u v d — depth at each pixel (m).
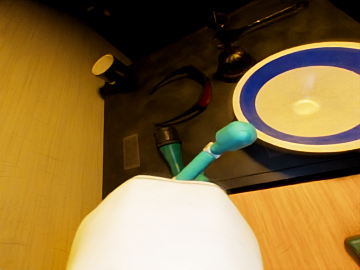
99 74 0.462
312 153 0.269
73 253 0.068
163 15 1.330
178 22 2.106
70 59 0.553
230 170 0.312
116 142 0.471
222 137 0.135
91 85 0.584
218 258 0.052
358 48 0.234
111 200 0.079
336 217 0.230
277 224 0.254
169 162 0.337
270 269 0.239
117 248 0.052
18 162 0.327
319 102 0.282
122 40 0.939
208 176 0.325
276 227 0.253
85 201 0.402
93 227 0.068
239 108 0.276
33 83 0.417
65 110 0.459
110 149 0.470
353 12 1.228
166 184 0.086
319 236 0.230
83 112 0.507
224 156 0.327
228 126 0.132
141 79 0.530
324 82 0.273
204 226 0.064
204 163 0.155
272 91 0.300
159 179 0.091
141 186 0.082
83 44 0.641
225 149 0.140
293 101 0.299
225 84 0.389
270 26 0.397
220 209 0.074
